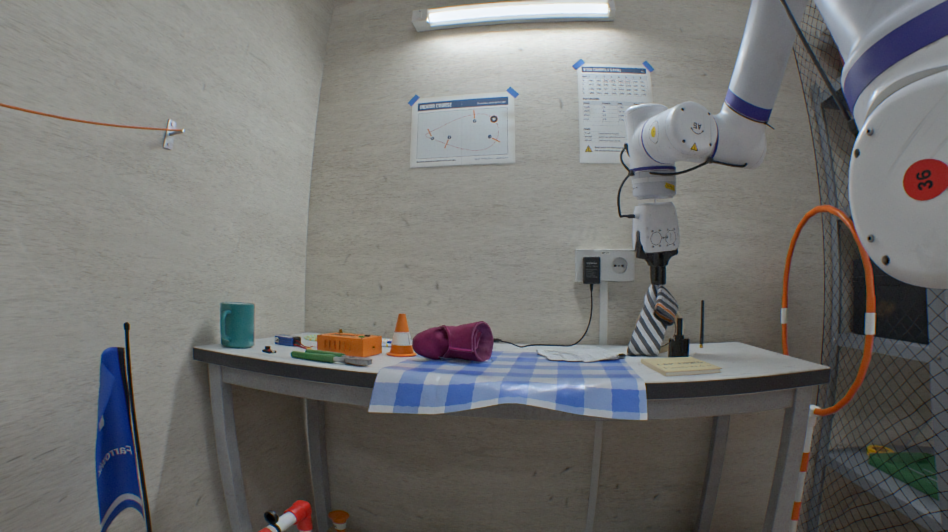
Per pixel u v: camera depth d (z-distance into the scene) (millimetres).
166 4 656
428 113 1274
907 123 230
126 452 532
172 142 746
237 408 948
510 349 1047
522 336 1174
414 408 648
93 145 545
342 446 1239
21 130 436
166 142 728
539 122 1214
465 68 1267
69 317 504
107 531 524
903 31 238
